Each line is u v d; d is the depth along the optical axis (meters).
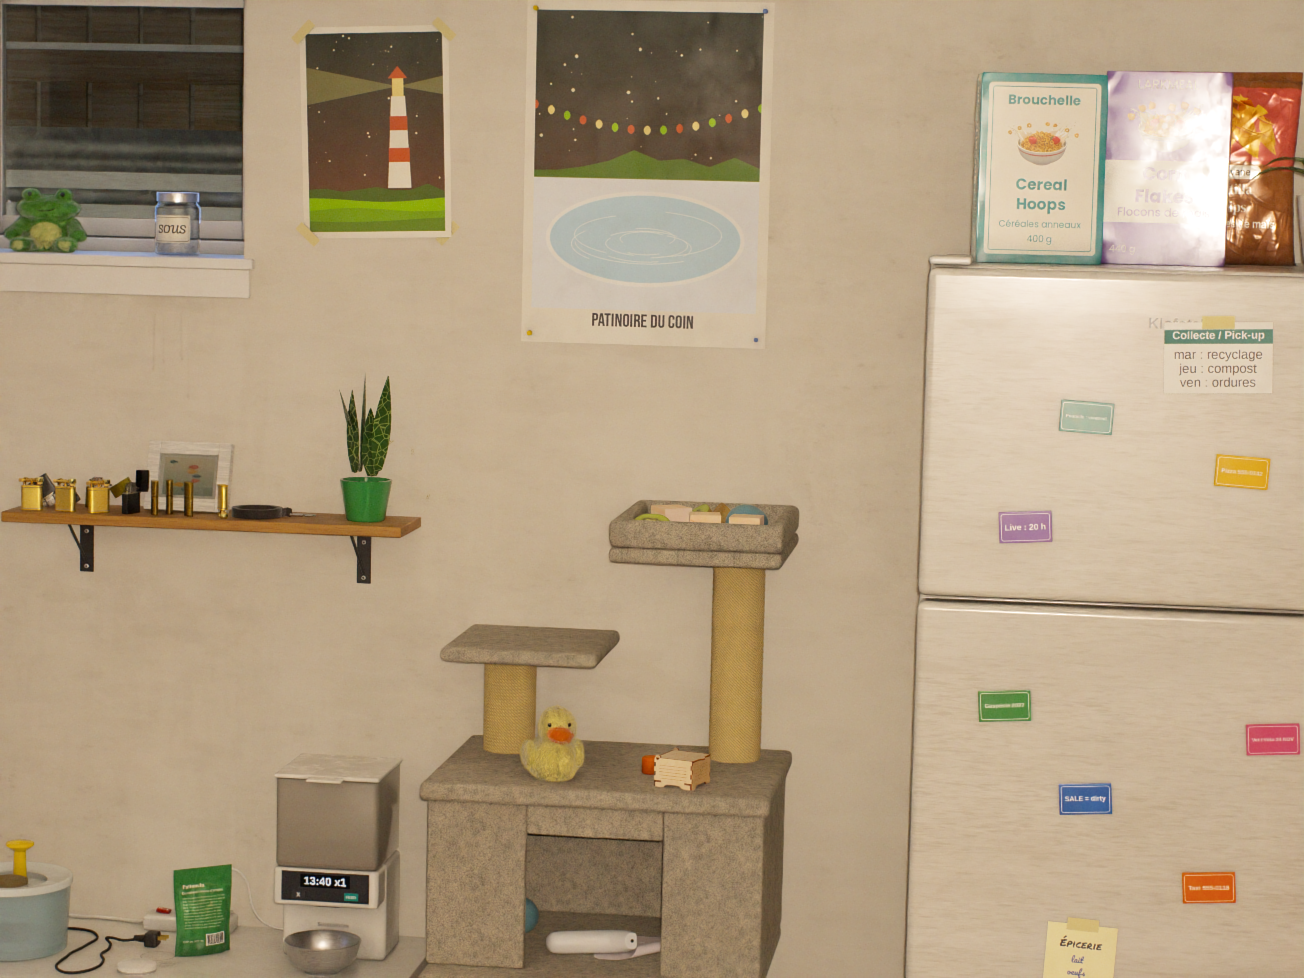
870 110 4.849
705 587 4.971
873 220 4.867
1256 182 4.489
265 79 4.985
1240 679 4.122
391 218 4.977
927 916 4.219
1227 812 4.144
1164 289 4.081
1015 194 4.286
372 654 5.064
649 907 4.976
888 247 4.869
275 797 5.115
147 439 5.080
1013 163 4.281
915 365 4.883
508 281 4.963
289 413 5.040
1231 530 4.102
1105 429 4.108
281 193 5.002
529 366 4.973
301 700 5.090
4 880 4.908
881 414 4.899
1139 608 4.154
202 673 5.110
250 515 4.928
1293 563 4.095
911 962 4.230
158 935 4.978
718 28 4.868
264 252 5.017
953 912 4.213
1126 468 4.114
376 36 4.948
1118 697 4.148
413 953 4.977
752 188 4.888
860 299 4.884
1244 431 4.086
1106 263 4.387
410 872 5.095
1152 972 4.182
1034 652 4.158
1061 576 4.142
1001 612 4.159
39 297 5.080
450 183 4.958
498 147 4.942
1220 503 4.101
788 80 4.863
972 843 4.199
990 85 4.270
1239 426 4.086
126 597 5.115
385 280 4.992
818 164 4.871
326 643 5.073
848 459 4.914
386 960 4.929
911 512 4.909
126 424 5.082
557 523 4.995
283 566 5.069
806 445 4.922
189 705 5.119
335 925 4.920
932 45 4.825
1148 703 4.143
